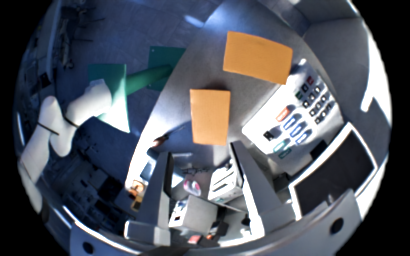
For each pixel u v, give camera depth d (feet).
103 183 8.911
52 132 0.637
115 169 8.532
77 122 1.107
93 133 7.047
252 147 1.180
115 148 6.925
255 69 0.680
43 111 0.503
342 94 0.862
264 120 0.944
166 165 0.258
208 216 1.603
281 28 0.650
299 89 0.752
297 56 0.716
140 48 3.808
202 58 0.909
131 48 3.846
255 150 1.190
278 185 1.238
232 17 0.709
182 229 1.476
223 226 1.184
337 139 0.579
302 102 0.769
